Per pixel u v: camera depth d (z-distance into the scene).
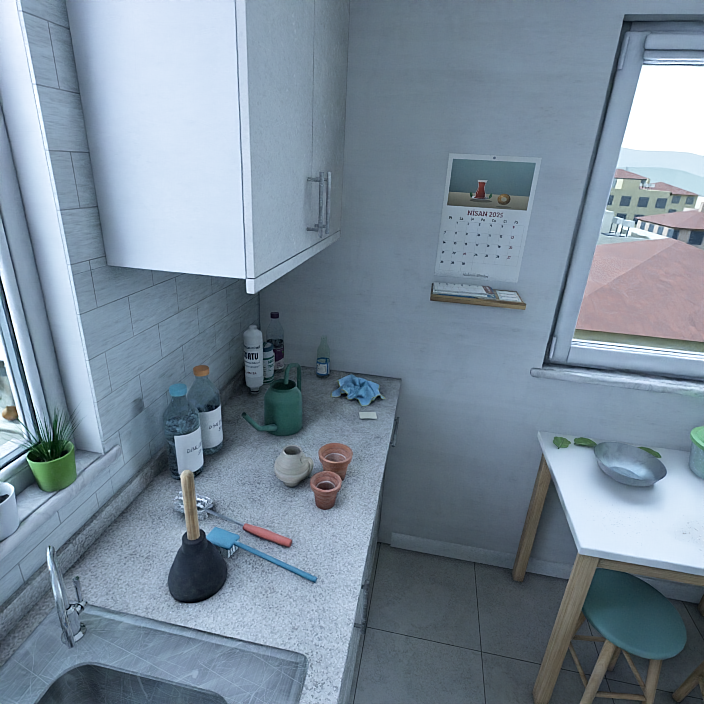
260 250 0.917
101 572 0.924
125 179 0.876
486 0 1.345
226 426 1.454
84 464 0.977
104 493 1.031
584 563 1.303
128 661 0.762
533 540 1.931
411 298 1.724
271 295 1.828
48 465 0.864
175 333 1.246
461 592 1.962
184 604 0.867
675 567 1.218
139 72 0.798
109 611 0.842
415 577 2.022
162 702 0.754
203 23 0.750
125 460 1.093
